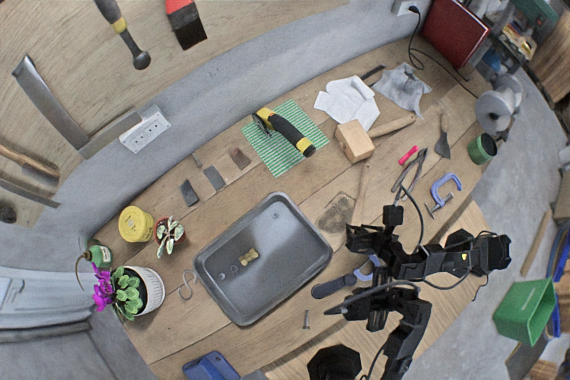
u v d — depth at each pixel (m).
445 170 0.728
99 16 0.205
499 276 1.361
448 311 0.748
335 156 0.744
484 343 1.200
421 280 0.447
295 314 0.620
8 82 0.122
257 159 0.745
